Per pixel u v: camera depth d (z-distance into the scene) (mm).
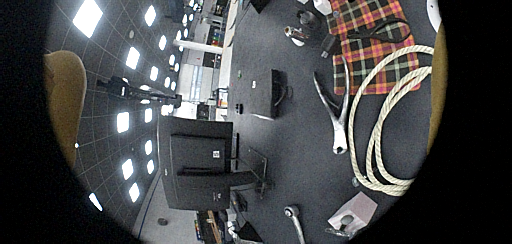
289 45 416
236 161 640
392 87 95
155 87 5255
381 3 108
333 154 173
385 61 110
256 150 480
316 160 207
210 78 12713
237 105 782
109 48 1549
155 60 4887
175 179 281
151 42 4060
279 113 401
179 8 4261
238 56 1014
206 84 12364
